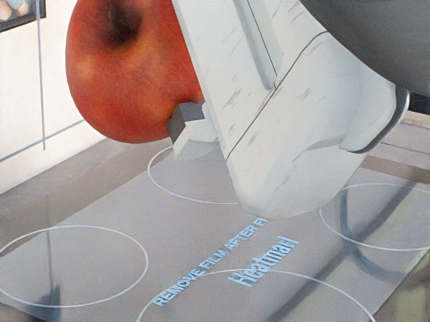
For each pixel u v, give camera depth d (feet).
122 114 1.348
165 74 1.317
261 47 1.105
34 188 3.522
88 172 3.603
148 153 3.774
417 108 5.666
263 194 1.118
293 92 1.047
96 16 1.364
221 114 1.175
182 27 1.236
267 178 1.107
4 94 3.424
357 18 0.530
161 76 1.317
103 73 1.325
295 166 1.067
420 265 2.995
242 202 1.161
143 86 1.320
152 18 1.320
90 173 3.595
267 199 1.115
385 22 0.517
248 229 3.184
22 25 3.537
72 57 1.354
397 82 0.596
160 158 3.730
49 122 3.662
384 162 3.720
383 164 3.702
